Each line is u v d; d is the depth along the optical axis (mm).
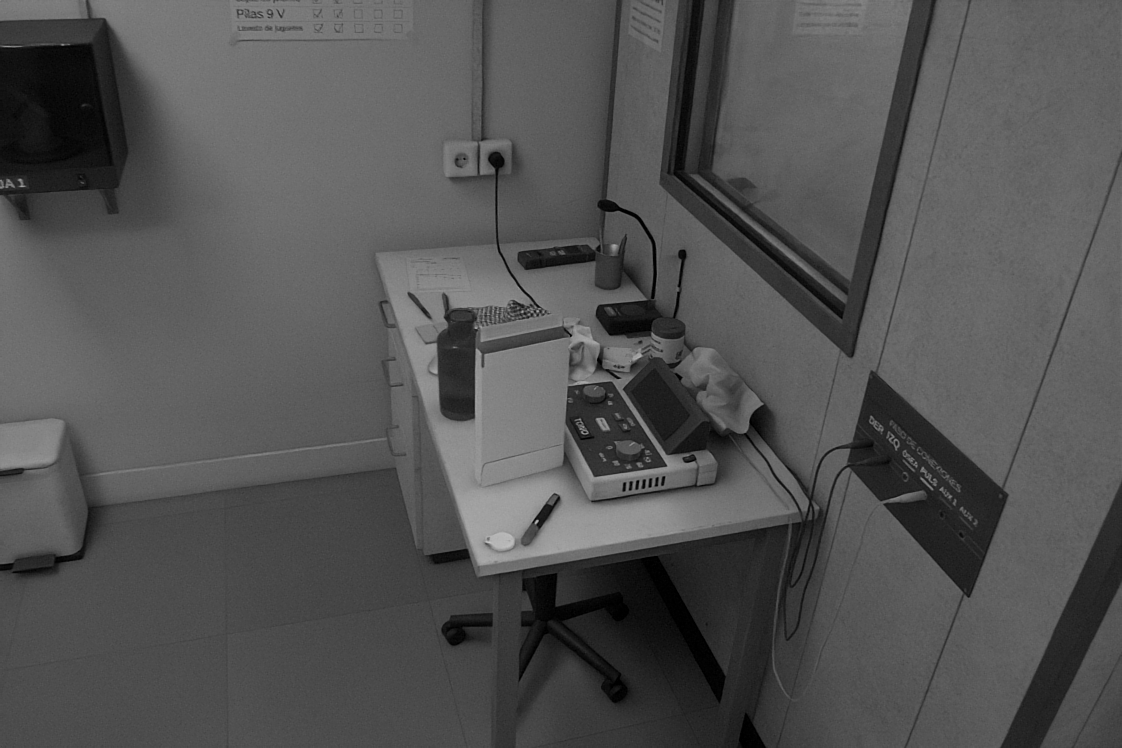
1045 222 1108
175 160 2262
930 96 1277
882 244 1419
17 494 2321
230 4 2123
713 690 2210
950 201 1264
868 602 1556
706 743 2088
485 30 2323
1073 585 1125
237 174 2323
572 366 2001
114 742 2003
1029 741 1226
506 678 1660
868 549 1541
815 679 1752
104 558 2486
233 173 2319
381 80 2311
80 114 1914
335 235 2479
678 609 2370
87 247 2303
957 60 1219
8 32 1902
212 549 2541
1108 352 1041
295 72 2242
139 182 2263
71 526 2423
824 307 1599
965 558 1307
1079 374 1084
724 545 2077
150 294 2411
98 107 1918
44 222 2243
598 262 2323
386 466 2887
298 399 2693
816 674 1746
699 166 2149
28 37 1869
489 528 1553
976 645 1307
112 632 2268
